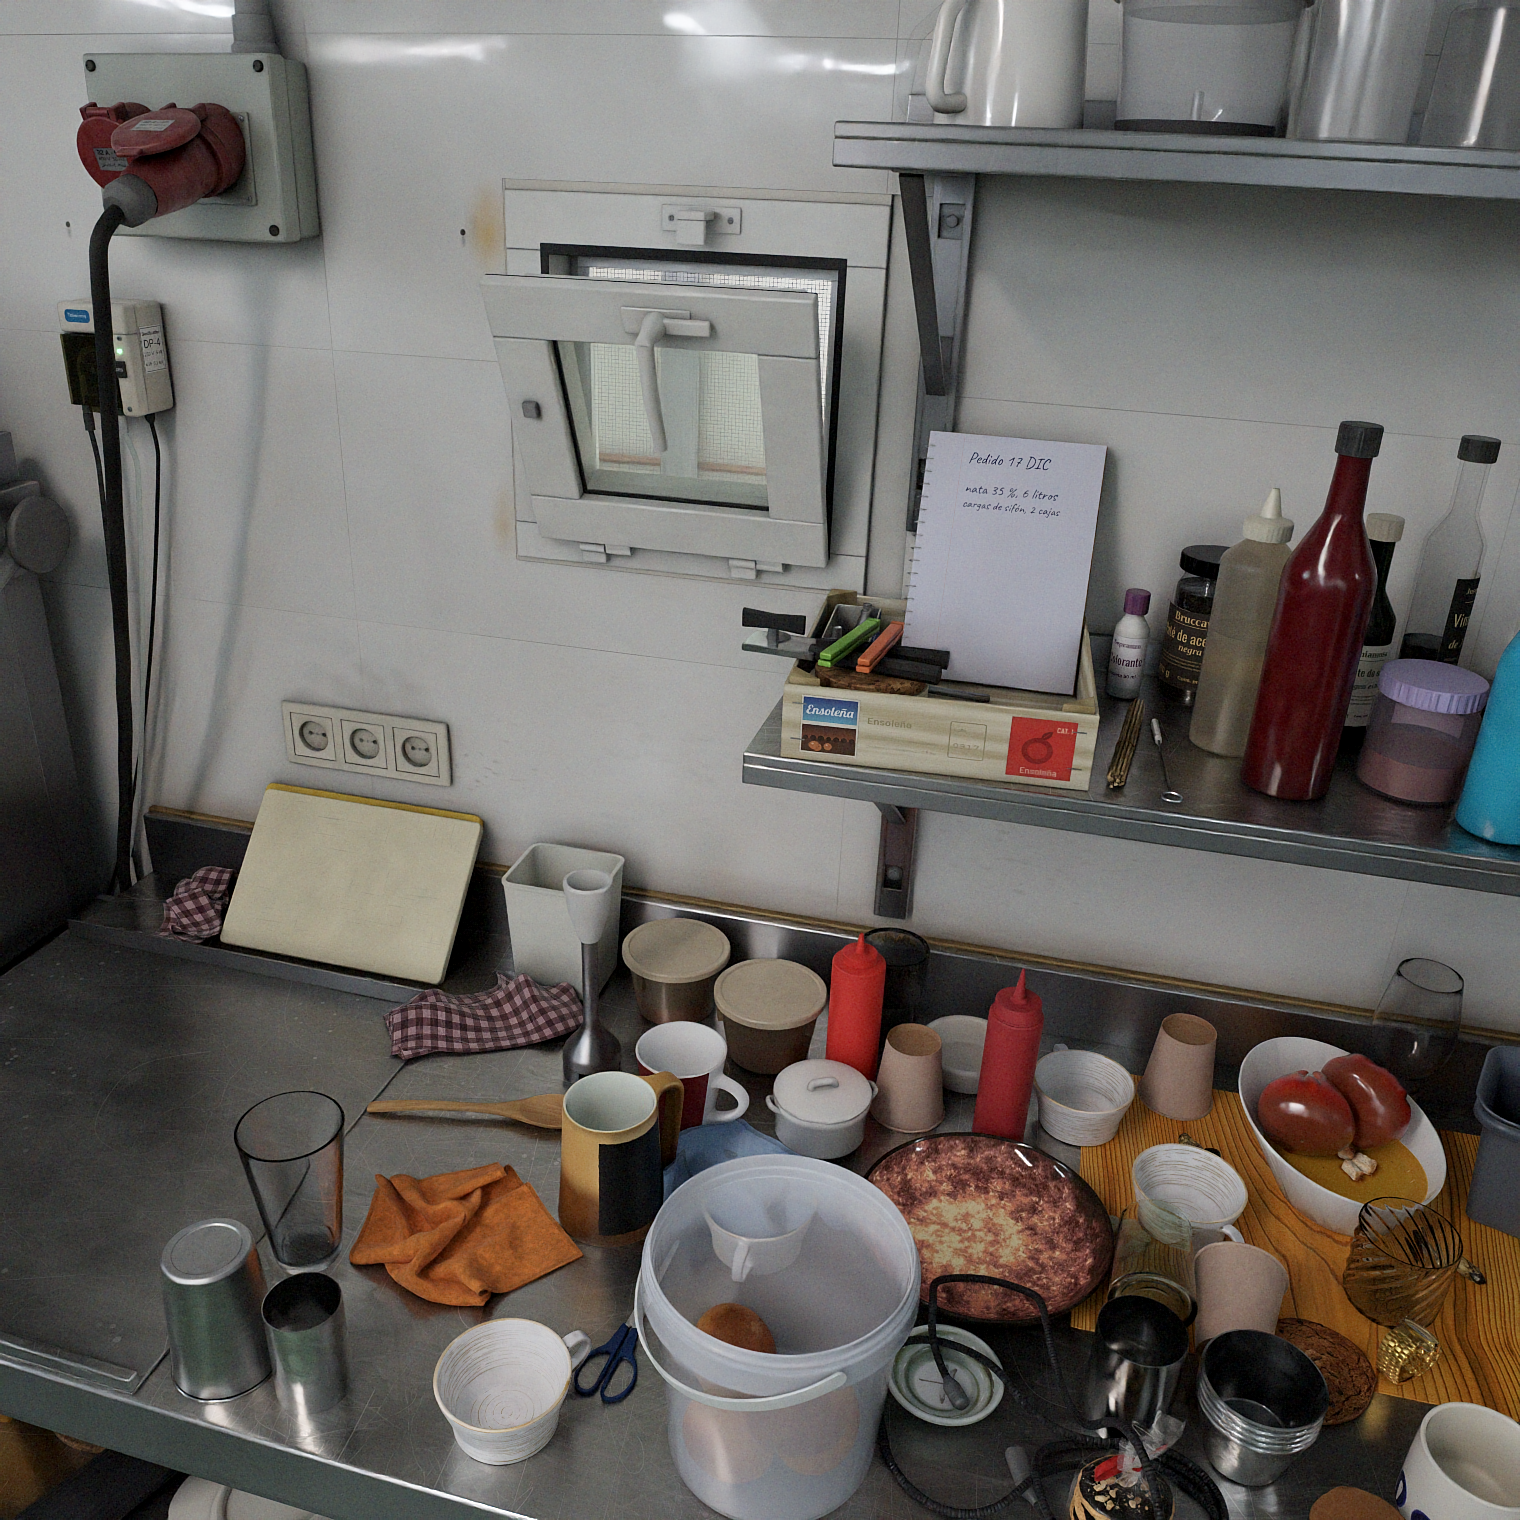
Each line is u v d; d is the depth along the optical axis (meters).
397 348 1.388
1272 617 1.028
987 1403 1.016
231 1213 1.185
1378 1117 1.218
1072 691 1.226
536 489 1.356
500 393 1.379
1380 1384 1.058
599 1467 0.970
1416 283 1.121
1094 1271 1.134
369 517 1.478
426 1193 1.220
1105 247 1.174
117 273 1.438
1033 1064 1.264
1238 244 1.145
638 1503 0.944
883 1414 1.007
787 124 1.202
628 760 1.517
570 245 1.293
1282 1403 0.997
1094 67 1.120
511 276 1.188
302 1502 0.995
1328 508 0.978
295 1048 1.409
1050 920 1.459
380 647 1.543
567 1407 1.017
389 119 1.293
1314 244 1.130
